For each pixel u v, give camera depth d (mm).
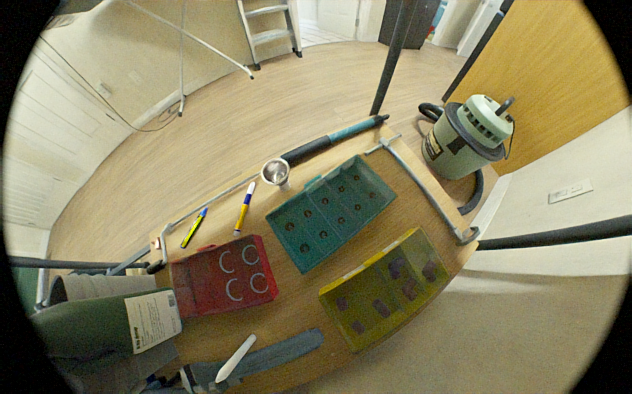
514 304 109
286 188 275
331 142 318
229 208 276
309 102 700
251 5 587
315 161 316
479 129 313
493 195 448
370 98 719
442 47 1566
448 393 70
